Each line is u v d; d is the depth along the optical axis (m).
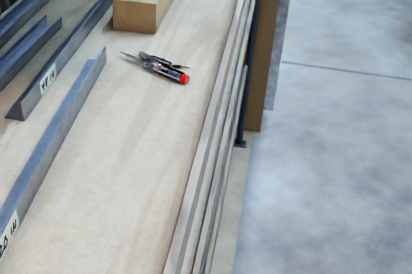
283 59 3.267
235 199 2.087
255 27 2.085
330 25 3.757
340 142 2.596
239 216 2.010
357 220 2.149
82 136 0.716
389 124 2.761
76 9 1.059
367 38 3.631
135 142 0.715
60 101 0.781
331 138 2.618
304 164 2.433
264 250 1.983
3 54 0.844
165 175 0.665
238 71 1.481
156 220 0.599
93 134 0.722
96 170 0.661
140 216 0.602
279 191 2.268
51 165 0.661
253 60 2.231
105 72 0.861
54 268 0.527
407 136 2.681
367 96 2.981
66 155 0.680
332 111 2.823
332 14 3.930
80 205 0.607
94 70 0.820
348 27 3.757
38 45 0.898
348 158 2.494
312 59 3.299
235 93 1.385
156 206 0.618
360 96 2.975
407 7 4.210
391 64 3.337
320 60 3.297
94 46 0.932
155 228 0.588
